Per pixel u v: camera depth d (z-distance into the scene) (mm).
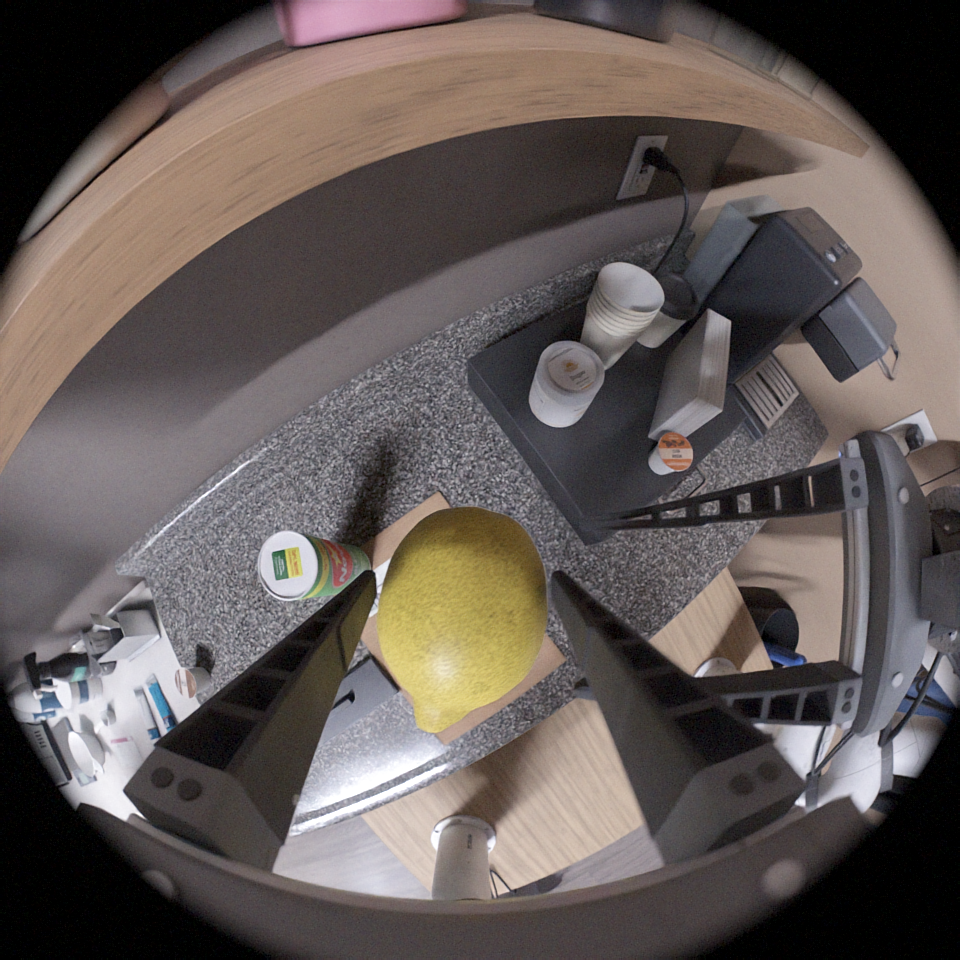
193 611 449
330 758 405
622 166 357
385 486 510
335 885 927
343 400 472
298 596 295
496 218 360
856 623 86
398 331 451
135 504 355
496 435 532
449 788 520
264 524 490
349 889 926
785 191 359
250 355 326
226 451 421
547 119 73
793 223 278
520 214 372
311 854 978
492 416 533
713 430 464
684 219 376
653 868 976
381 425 533
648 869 976
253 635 447
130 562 399
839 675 82
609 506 433
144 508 374
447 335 495
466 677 117
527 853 478
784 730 316
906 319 287
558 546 494
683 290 406
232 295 252
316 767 399
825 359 353
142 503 365
